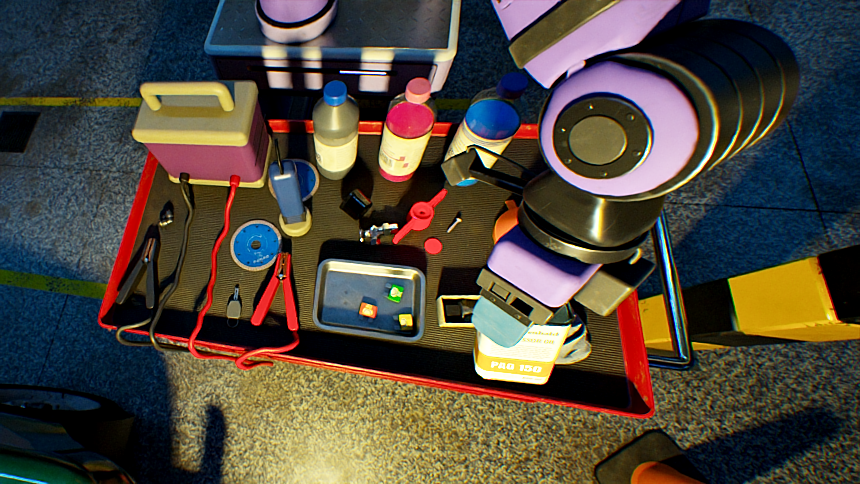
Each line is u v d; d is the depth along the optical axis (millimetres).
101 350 1685
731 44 162
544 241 243
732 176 1441
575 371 607
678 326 591
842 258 755
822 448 1131
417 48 774
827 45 1545
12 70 2504
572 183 212
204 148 712
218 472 1422
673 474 1095
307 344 702
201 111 688
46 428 1016
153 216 868
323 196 803
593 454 1229
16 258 1954
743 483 1138
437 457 1307
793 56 164
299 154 851
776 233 1348
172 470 1455
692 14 174
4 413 1030
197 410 1515
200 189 869
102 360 1667
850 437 1128
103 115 2196
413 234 737
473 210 731
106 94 2253
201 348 1601
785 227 1349
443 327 668
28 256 1943
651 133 166
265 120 858
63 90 2338
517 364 358
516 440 1281
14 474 786
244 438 1446
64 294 1823
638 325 583
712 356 1259
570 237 235
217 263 795
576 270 232
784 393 1192
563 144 201
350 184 801
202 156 742
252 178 798
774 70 160
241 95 684
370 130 827
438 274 701
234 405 1495
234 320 745
